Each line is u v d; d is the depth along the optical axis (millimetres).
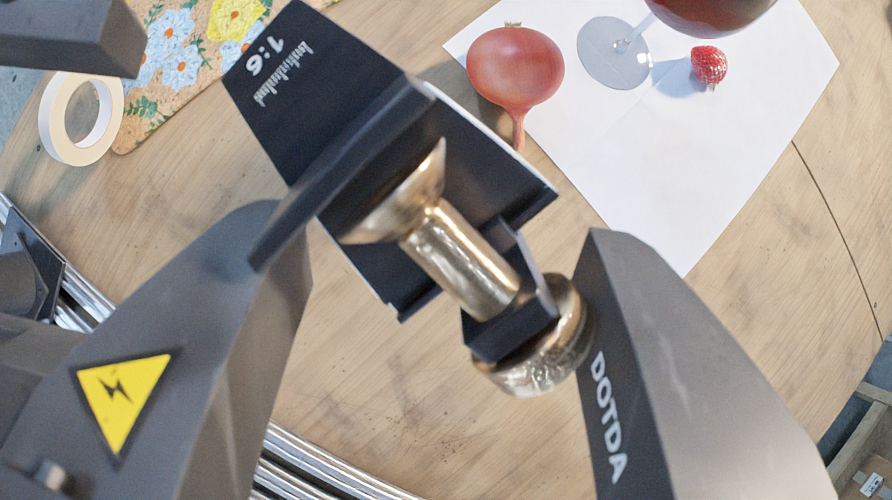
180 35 322
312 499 341
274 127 87
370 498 342
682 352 64
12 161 328
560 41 335
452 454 361
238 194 340
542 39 272
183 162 336
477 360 85
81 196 335
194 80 326
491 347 76
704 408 55
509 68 269
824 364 367
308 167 89
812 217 353
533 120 340
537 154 343
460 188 94
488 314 77
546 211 346
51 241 337
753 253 353
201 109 333
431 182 66
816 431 375
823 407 372
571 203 346
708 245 351
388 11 330
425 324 351
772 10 333
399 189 62
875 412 1076
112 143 328
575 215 347
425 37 333
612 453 65
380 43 333
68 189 333
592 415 77
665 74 338
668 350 64
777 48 337
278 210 71
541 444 362
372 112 65
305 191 60
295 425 356
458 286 75
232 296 65
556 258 349
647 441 55
